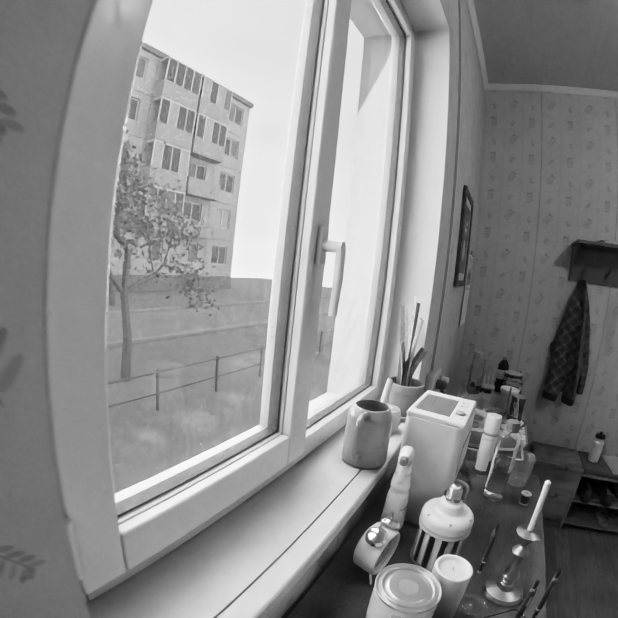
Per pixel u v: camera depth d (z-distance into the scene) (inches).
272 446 24.58
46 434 7.29
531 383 87.20
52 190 9.97
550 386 81.65
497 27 61.07
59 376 11.05
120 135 11.62
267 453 23.87
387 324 46.30
